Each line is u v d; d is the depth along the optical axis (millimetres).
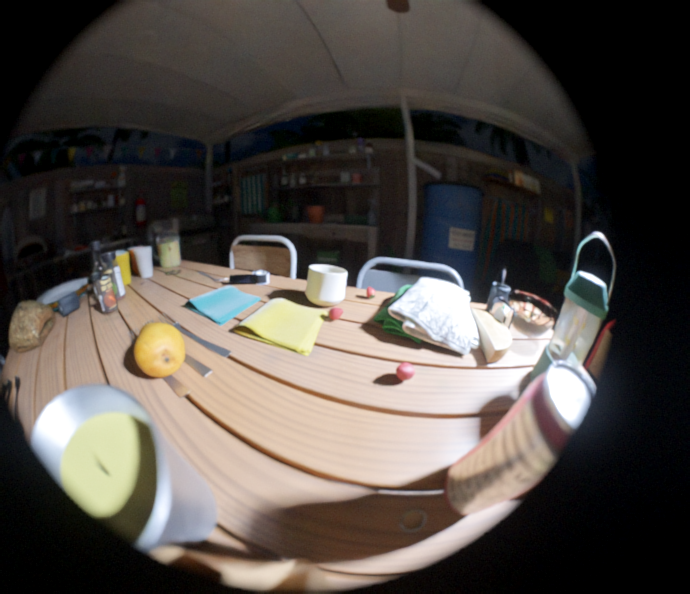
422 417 125
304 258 2365
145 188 1792
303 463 95
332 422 136
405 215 1699
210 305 358
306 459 99
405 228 1733
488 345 164
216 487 63
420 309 241
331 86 1337
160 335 165
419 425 111
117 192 1390
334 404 157
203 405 145
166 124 1628
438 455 71
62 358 104
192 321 307
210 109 1610
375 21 363
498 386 106
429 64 617
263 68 1029
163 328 180
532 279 625
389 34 455
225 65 890
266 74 1127
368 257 1468
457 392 131
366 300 398
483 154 1028
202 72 899
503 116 598
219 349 237
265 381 190
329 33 581
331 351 243
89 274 1173
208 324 302
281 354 239
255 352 241
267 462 95
